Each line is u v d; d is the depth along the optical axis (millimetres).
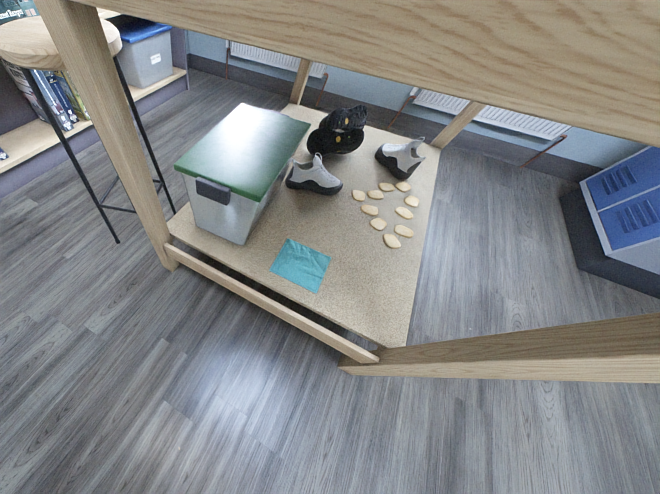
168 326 820
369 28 153
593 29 115
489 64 139
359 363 655
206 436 658
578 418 717
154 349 777
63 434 648
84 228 1040
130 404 692
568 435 692
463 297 927
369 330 602
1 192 1105
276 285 662
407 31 145
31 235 1008
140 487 596
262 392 722
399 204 863
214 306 867
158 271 937
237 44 1693
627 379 247
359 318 618
